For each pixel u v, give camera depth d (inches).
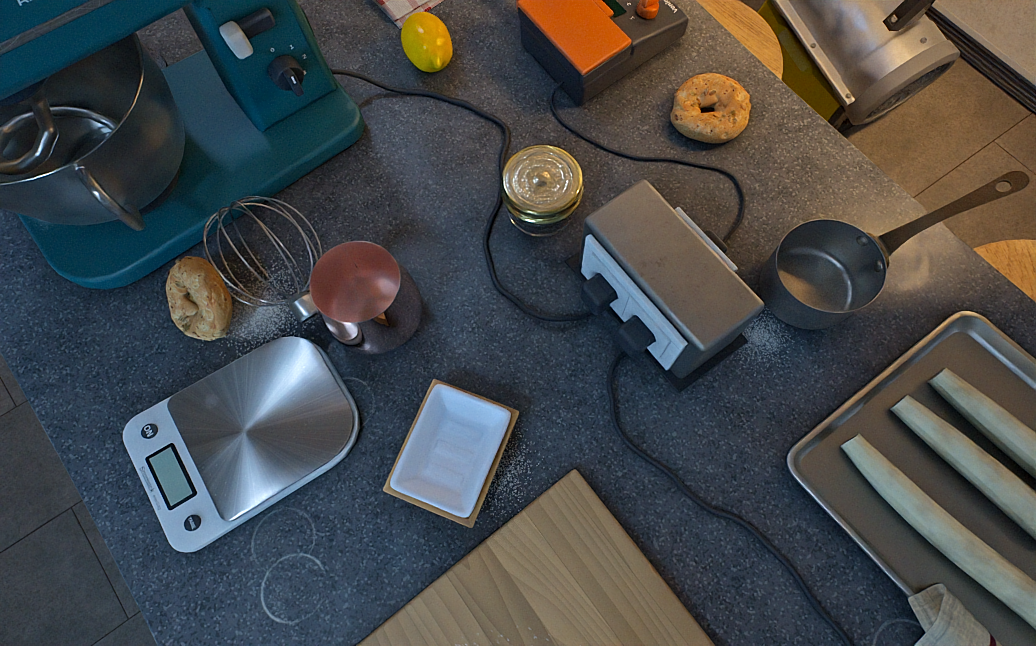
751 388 28.24
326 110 31.68
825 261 29.92
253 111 30.11
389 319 25.75
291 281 30.41
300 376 28.15
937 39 61.40
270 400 27.85
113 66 29.61
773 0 66.65
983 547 24.89
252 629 25.88
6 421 65.76
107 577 61.07
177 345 29.58
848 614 25.48
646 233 25.81
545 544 25.80
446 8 35.06
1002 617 25.33
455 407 27.13
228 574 26.52
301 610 26.02
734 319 24.60
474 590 25.37
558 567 25.53
